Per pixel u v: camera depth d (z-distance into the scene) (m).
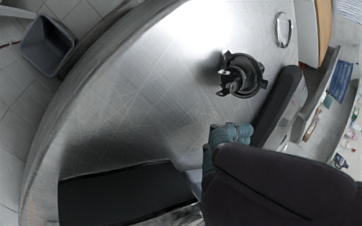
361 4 0.387
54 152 0.089
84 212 0.080
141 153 0.140
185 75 0.124
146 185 0.121
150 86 0.112
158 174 0.136
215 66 0.136
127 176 0.124
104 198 0.098
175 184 0.131
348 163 0.989
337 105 1.394
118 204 0.097
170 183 0.130
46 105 0.444
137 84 0.106
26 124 0.288
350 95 1.299
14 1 0.268
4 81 0.239
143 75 0.105
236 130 0.118
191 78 0.129
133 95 0.108
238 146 0.063
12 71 0.298
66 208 0.078
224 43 0.128
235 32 0.128
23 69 0.379
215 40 0.122
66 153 0.096
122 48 0.089
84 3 0.612
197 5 0.097
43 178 0.089
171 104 0.131
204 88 0.142
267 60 0.177
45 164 0.086
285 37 0.177
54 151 0.088
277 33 0.152
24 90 0.345
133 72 0.100
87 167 0.113
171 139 0.152
